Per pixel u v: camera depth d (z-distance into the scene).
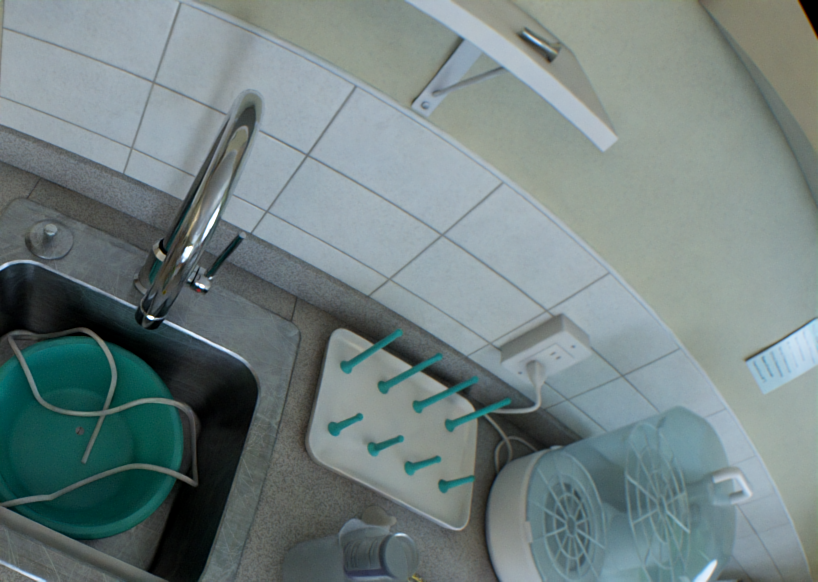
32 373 0.738
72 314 0.737
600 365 0.524
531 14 0.273
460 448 0.667
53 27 0.510
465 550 0.614
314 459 0.614
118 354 0.719
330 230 0.600
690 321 0.378
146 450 0.745
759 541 0.498
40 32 0.522
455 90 0.375
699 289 0.342
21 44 0.546
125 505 0.696
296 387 0.661
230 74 0.480
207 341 0.664
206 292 0.626
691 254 0.323
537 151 0.373
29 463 0.745
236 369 0.683
